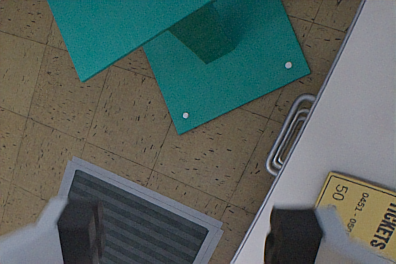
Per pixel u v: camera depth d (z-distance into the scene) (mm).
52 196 1732
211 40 1066
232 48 1201
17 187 1816
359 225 432
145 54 1377
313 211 93
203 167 1379
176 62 1320
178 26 898
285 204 478
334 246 80
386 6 373
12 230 1896
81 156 1612
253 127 1264
